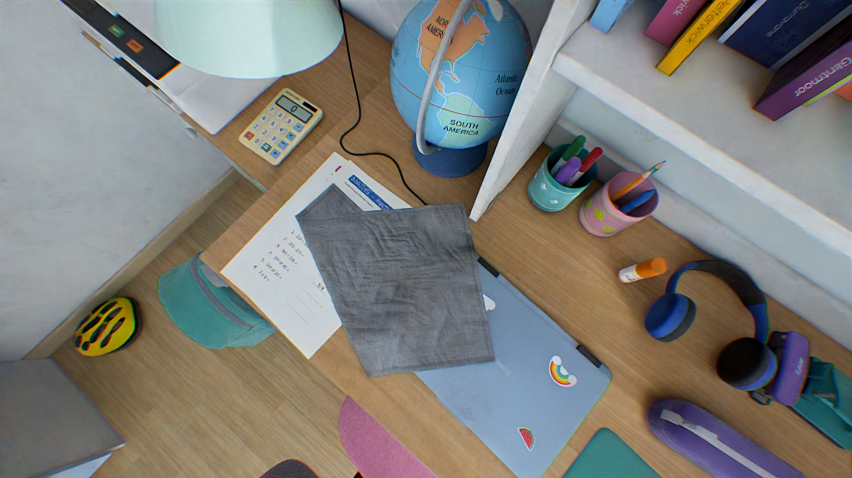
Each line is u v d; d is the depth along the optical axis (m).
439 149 0.560
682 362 0.533
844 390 0.469
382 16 0.724
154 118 0.999
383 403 0.511
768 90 0.229
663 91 0.235
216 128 0.661
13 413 0.965
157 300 1.278
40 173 0.862
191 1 0.185
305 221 0.574
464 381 0.500
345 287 0.550
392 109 0.650
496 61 0.377
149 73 0.525
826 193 0.216
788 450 0.501
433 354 0.509
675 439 0.455
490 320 0.525
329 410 1.184
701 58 0.244
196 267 0.926
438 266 0.552
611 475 0.487
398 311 0.530
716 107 0.233
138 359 1.221
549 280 0.565
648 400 0.517
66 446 0.993
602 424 0.507
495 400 0.494
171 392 1.193
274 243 0.574
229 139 0.674
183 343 1.238
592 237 0.586
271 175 0.654
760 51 0.237
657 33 0.242
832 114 0.232
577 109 0.548
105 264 1.178
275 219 0.587
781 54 0.231
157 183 1.140
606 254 0.578
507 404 0.493
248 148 0.669
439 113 0.411
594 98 0.512
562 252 0.578
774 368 0.463
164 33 0.203
